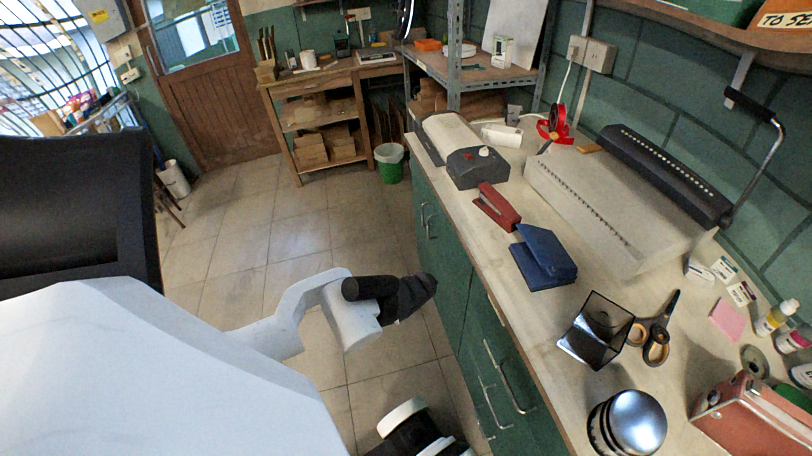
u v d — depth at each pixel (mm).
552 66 1003
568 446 352
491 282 541
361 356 1226
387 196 2009
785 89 325
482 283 618
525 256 560
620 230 521
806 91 303
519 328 472
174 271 1626
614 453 299
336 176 2233
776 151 340
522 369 505
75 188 82
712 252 548
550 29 910
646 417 294
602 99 831
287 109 2128
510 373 569
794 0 222
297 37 1954
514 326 475
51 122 1233
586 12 740
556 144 898
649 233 511
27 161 68
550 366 423
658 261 508
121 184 96
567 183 636
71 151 83
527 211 675
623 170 664
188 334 56
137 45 1522
